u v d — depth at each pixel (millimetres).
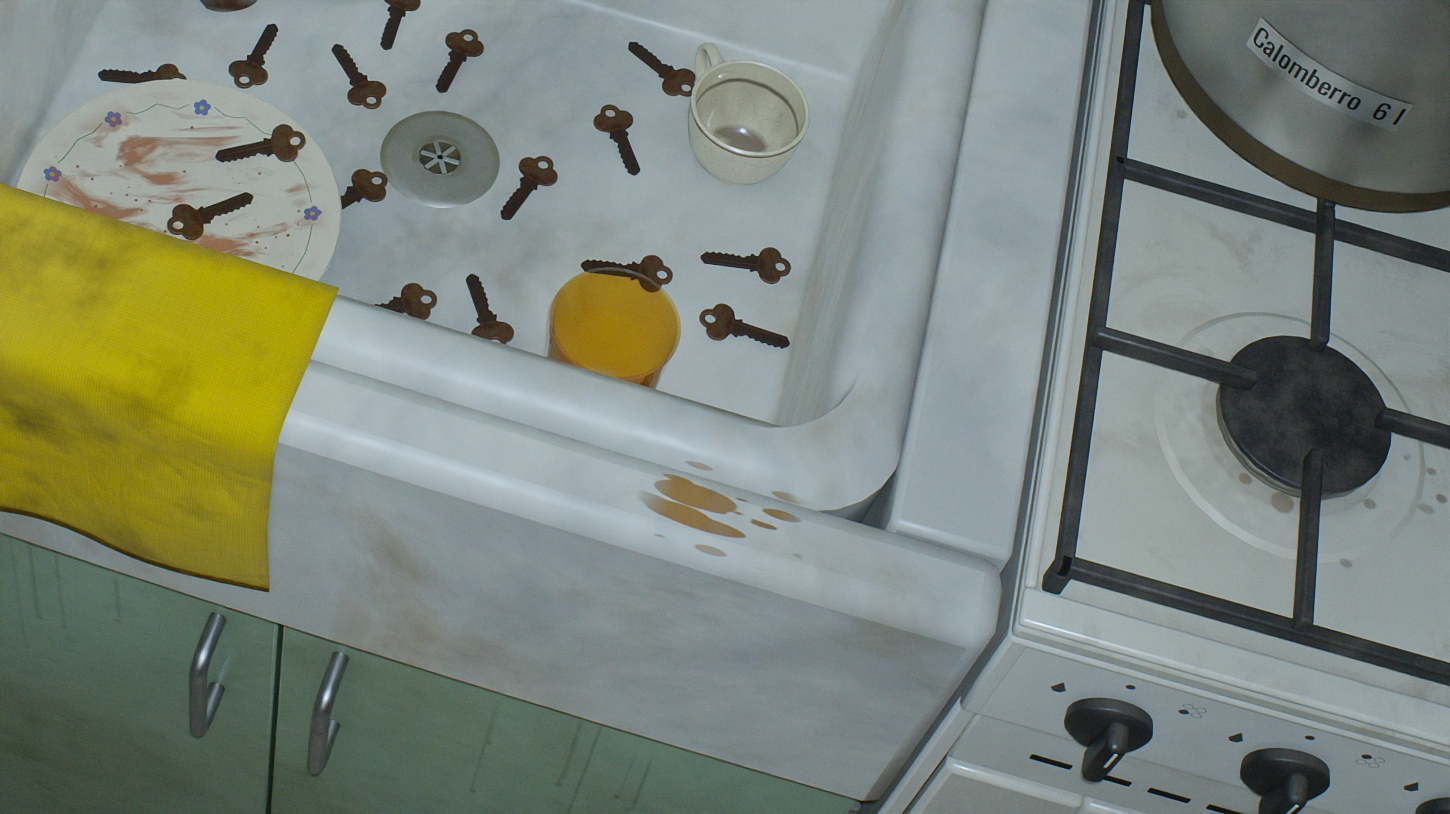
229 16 1393
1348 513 1066
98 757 1472
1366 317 1148
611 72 1398
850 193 1238
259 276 1059
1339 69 1074
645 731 1145
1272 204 1153
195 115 1327
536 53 1401
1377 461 1064
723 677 1075
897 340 1078
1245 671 1003
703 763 1211
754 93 1358
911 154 1152
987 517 1020
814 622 1008
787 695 1071
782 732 1103
